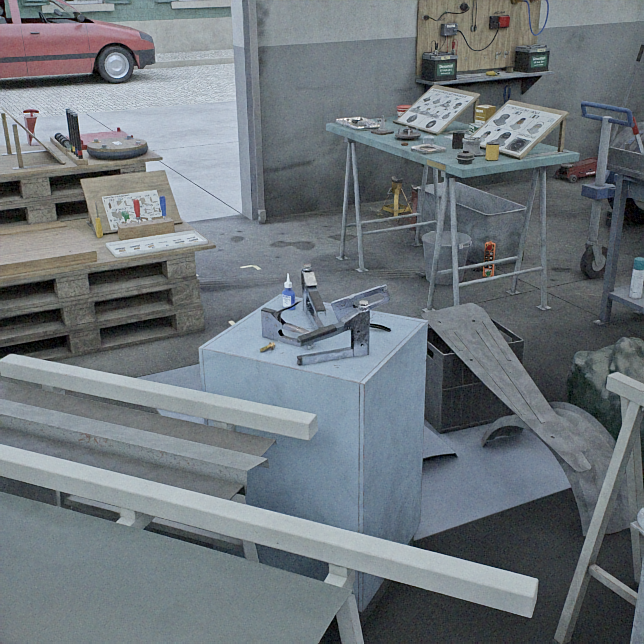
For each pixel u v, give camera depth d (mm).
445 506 2964
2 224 4611
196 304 4310
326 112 6199
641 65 7383
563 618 2347
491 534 2819
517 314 4533
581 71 7115
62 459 1973
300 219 6242
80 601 1601
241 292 4892
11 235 4289
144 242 4292
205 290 4930
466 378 3350
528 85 6829
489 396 3425
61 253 3985
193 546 1771
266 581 1657
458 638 2395
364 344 2262
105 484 1876
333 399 2185
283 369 2225
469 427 3451
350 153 5056
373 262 5340
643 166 3922
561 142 4239
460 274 4948
